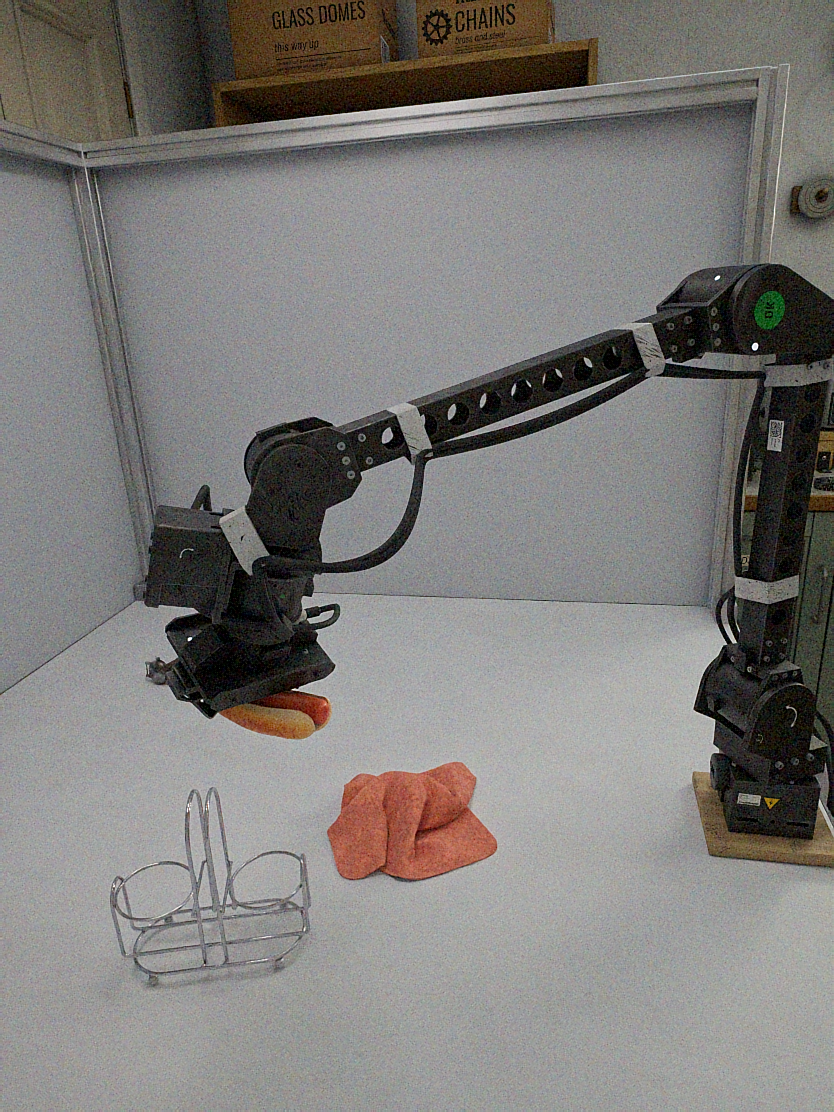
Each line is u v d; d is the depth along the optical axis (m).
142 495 1.504
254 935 0.704
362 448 0.536
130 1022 0.624
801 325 0.584
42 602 1.277
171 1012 0.631
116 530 1.479
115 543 1.477
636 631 1.289
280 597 0.540
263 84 1.711
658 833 0.809
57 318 1.298
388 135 1.183
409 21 1.876
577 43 1.568
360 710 1.085
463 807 0.845
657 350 0.574
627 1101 0.543
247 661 0.572
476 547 1.432
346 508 1.462
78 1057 0.597
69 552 1.343
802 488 0.672
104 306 1.383
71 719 1.102
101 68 1.556
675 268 1.196
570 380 0.568
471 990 0.637
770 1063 0.564
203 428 1.469
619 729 1.004
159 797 0.913
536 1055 0.579
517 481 1.371
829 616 1.594
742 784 0.761
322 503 0.517
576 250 1.218
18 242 1.204
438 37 1.652
